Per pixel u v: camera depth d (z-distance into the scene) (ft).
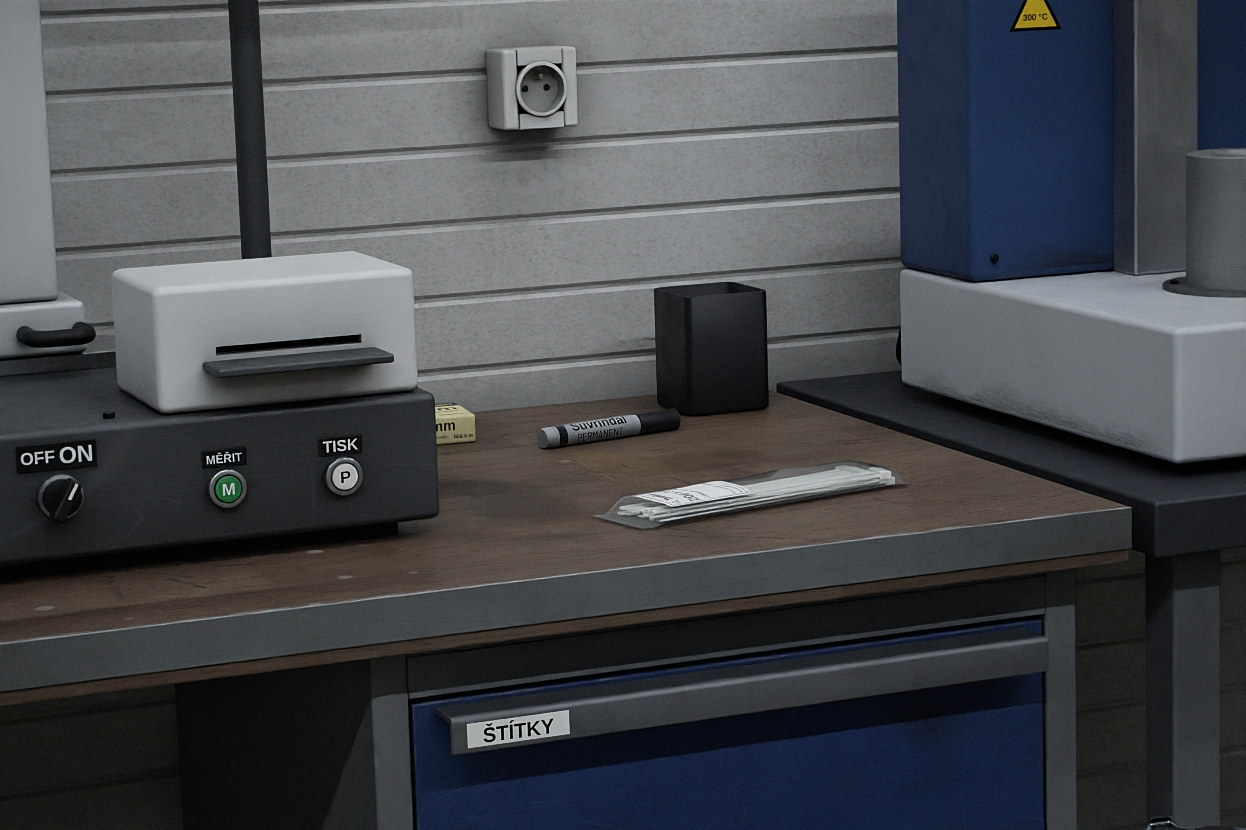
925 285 8.300
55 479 6.470
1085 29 8.076
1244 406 7.260
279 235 8.261
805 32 8.761
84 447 6.503
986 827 7.078
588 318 8.632
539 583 6.410
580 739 6.651
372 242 8.356
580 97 8.527
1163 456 7.264
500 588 6.378
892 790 6.968
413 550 6.713
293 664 6.235
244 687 7.442
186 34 8.078
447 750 6.535
